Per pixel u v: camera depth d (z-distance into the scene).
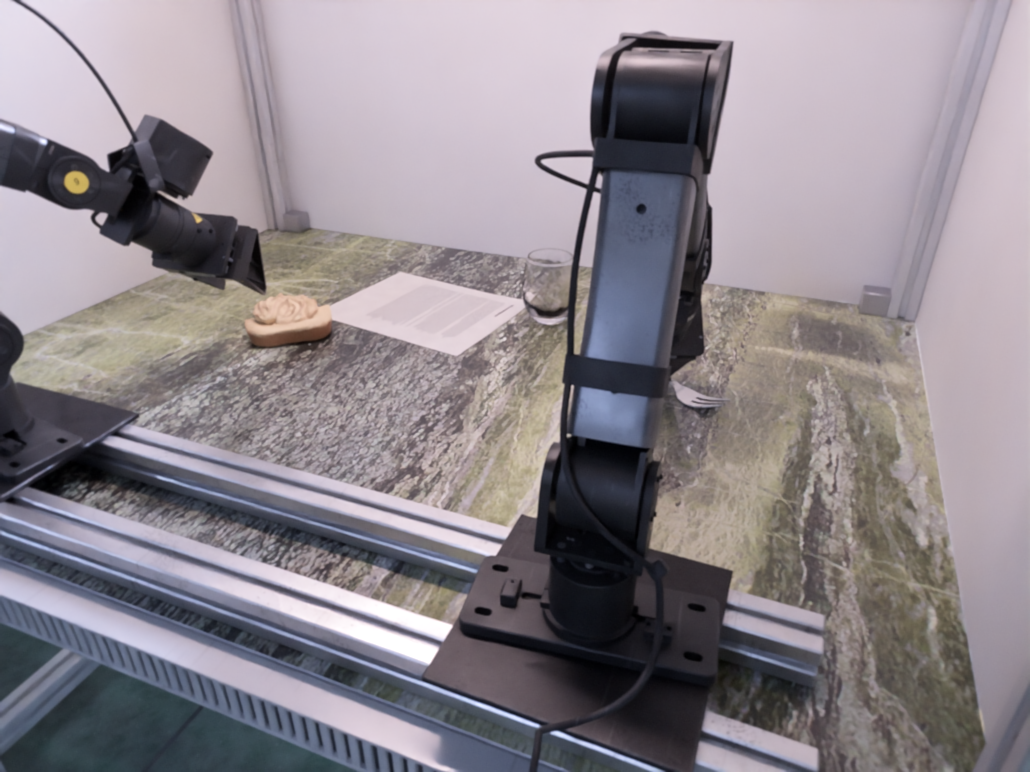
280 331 1.046
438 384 0.967
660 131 0.468
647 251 0.482
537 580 0.580
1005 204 0.750
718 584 0.590
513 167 1.315
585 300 1.212
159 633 0.610
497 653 0.531
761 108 1.118
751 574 0.663
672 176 0.467
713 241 1.238
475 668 0.519
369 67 1.334
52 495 0.701
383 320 1.142
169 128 0.774
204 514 0.737
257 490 0.711
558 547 0.514
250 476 0.726
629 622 0.534
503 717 0.523
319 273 1.320
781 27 1.061
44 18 0.666
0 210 1.033
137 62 1.190
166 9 1.222
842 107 1.077
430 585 0.652
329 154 1.451
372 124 1.384
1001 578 0.551
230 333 1.103
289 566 0.673
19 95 1.029
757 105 1.118
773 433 0.864
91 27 1.108
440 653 0.531
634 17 1.128
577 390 0.496
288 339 1.058
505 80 1.249
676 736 0.474
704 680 0.505
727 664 0.578
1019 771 0.361
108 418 0.809
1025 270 0.641
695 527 0.719
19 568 0.677
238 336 1.094
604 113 0.481
